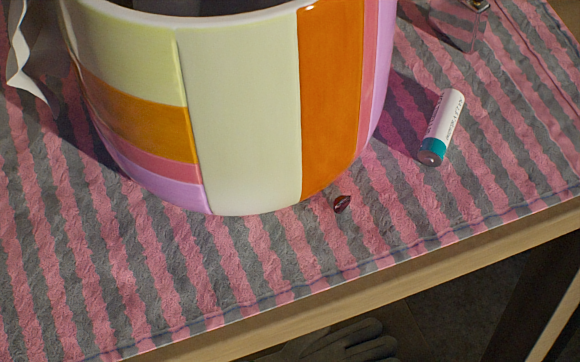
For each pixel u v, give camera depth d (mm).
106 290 417
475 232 431
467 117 473
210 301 412
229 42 315
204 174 388
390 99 482
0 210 445
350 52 351
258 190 401
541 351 712
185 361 401
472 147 461
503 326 744
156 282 419
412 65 496
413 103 480
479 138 465
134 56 327
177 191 407
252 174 388
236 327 406
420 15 520
